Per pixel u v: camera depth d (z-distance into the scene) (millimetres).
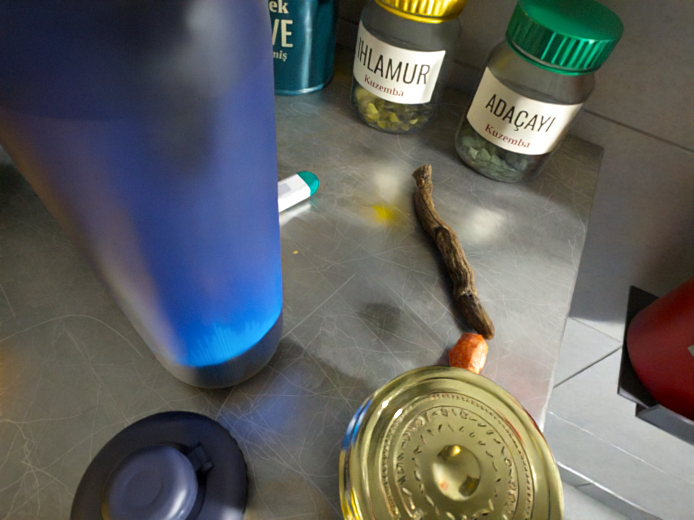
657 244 473
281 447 221
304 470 216
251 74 96
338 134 376
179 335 164
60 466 205
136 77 78
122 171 92
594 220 489
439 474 160
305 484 213
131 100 80
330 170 348
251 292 162
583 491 1032
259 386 239
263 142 117
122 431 181
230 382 218
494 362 264
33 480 200
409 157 369
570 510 1014
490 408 176
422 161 368
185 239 117
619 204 460
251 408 231
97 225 108
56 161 90
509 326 281
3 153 317
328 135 374
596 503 1030
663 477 817
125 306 153
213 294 145
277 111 385
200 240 120
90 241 116
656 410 402
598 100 396
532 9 279
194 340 169
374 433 165
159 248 117
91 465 172
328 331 263
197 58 82
